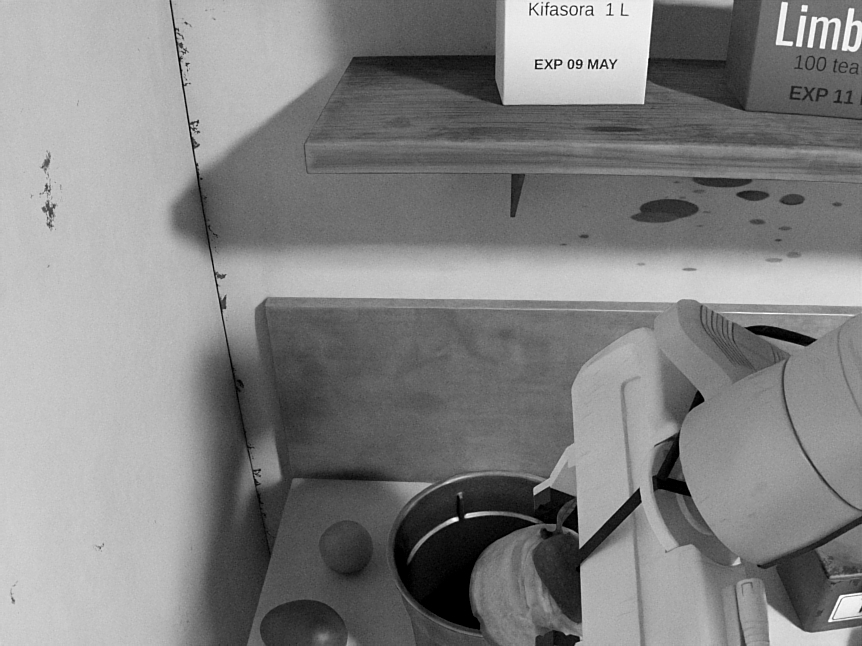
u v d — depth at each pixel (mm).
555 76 500
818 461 278
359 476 875
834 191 675
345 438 846
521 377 787
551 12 478
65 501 480
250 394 844
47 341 459
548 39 487
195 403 718
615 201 698
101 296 530
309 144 464
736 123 481
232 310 787
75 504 493
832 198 679
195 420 719
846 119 491
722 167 453
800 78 482
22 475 431
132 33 558
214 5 625
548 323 751
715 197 688
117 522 555
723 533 311
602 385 423
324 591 753
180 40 642
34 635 437
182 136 669
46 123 448
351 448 853
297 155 694
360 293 767
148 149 600
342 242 738
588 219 709
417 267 747
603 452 402
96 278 522
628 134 464
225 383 805
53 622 460
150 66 594
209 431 757
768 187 679
